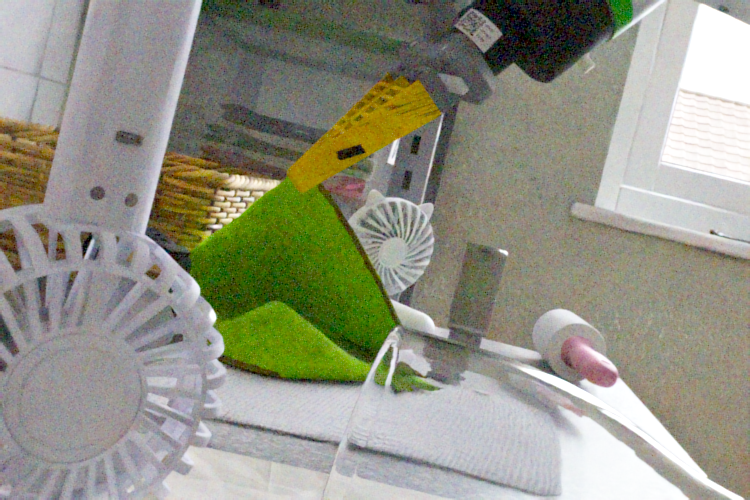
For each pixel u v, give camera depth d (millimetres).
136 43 304
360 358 742
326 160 698
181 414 330
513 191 1803
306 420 564
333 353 649
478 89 653
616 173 1902
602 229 1796
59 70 1079
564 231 1800
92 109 306
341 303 732
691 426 1804
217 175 776
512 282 1811
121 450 323
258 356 631
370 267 713
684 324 1795
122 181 310
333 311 743
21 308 334
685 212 1898
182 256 690
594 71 1782
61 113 1127
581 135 1789
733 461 1802
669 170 1902
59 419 310
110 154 307
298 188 706
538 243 1804
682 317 1794
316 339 646
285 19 1182
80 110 307
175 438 333
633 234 1792
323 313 761
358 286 720
